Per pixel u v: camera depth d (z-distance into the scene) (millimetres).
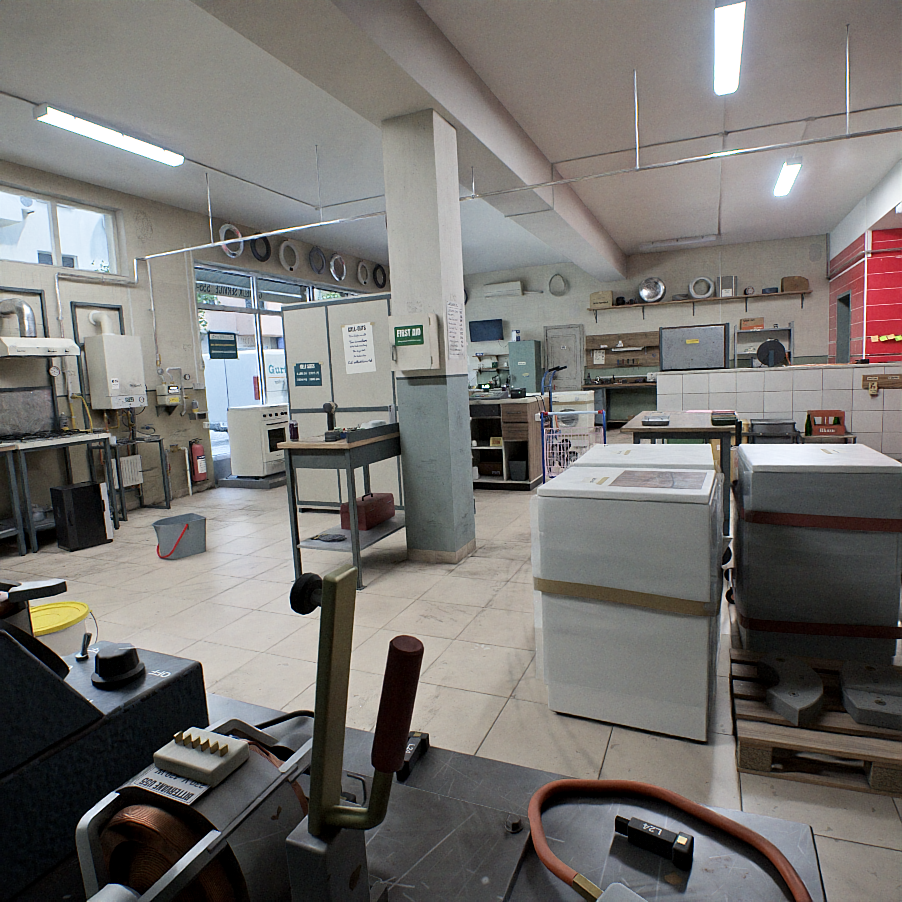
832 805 1606
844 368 5462
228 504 6193
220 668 2612
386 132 3677
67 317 5514
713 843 474
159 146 4904
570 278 11701
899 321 7552
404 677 261
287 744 459
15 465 5091
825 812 1583
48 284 5342
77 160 5103
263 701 2324
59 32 3227
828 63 4031
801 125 5147
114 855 361
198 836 339
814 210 8248
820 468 2149
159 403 6404
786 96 4552
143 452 6296
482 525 4844
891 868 1384
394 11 2958
